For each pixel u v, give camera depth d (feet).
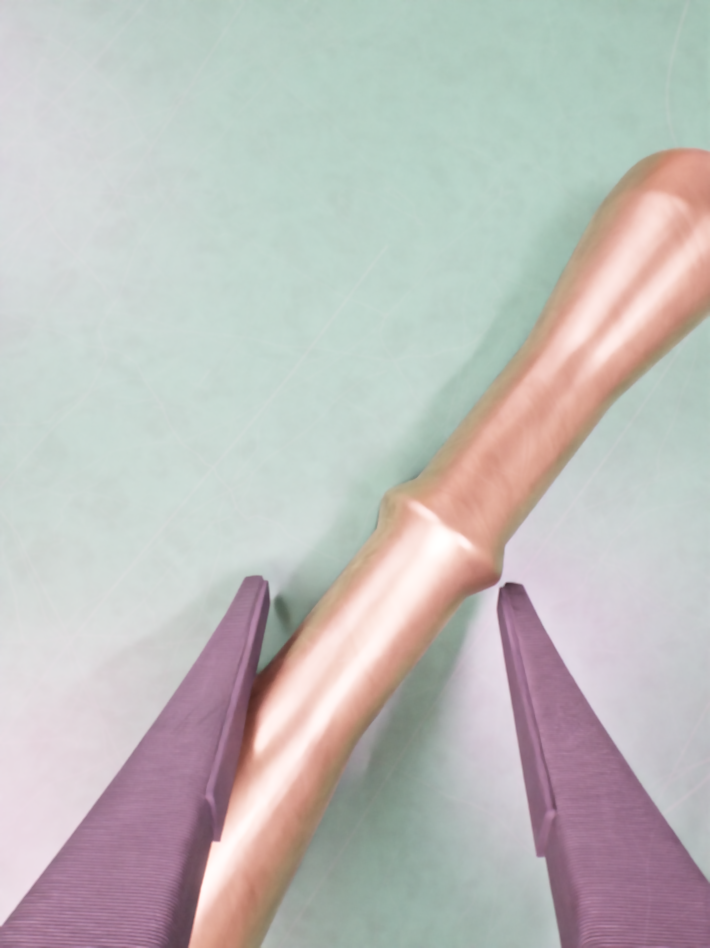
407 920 0.464
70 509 0.467
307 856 0.462
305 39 0.513
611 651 0.495
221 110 0.502
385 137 0.513
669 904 0.267
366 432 0.491
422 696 0.479
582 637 0.493
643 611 0.500
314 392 0.490
